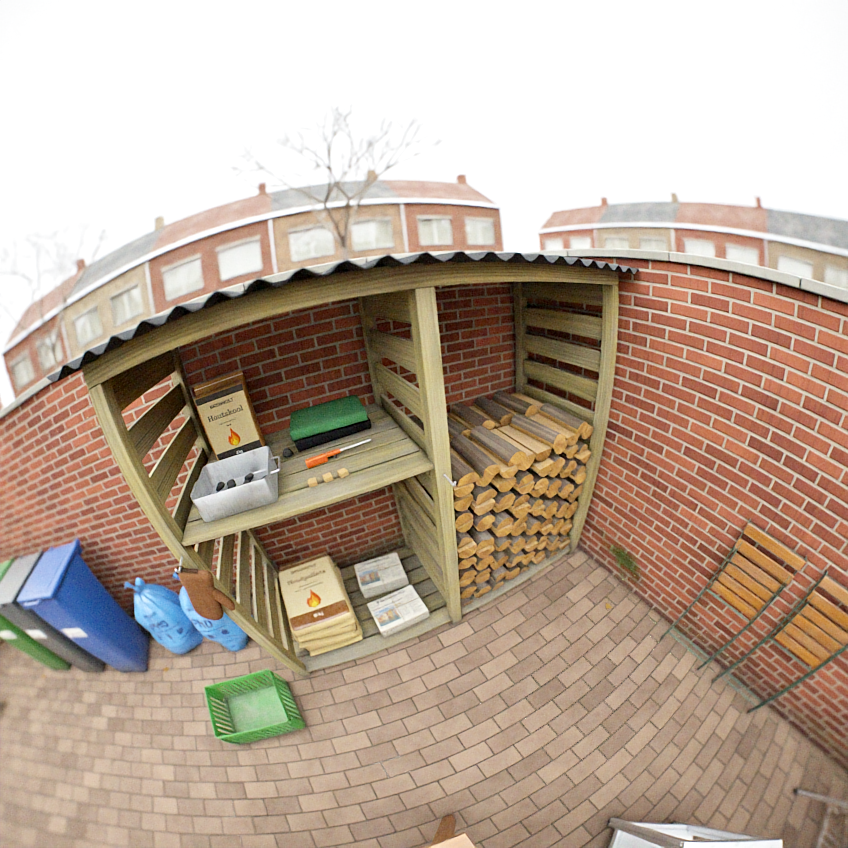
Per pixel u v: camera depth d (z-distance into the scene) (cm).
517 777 61.5
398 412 130.5
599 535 170.4
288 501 88.4
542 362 183.7
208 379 118.2
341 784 60.3
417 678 122.8
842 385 27.4
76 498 86.6
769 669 39.7
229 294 48.0
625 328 120.7
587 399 147.7
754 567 64.4
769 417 61.3
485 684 115.4
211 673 106.7
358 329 144.4
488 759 74.0
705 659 80.5
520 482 131.4
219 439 106.5
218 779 42.4
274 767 61.5
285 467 107.2
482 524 132.0
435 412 92.6
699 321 83.2
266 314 61.4
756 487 69.3
